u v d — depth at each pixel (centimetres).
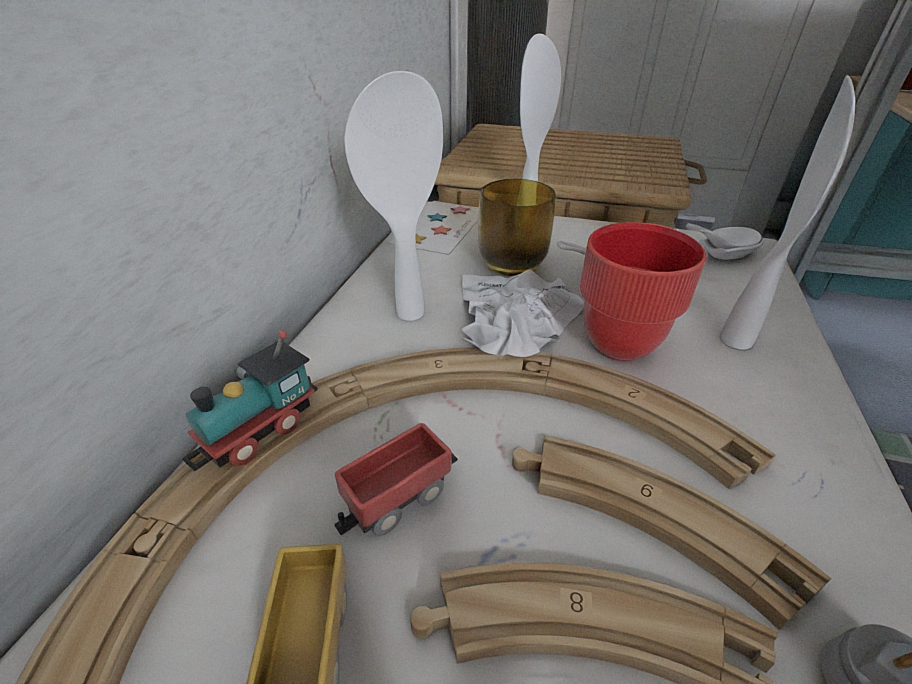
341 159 52.4
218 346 39.0
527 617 24.8
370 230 62.2
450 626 24.9
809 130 149.4
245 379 32.2
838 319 125.8
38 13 23.7
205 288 36.6
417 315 46.9
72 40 25.2
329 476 33.0
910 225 116.9
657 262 41.7
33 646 25.2
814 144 151.1
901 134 107.9
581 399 37.8
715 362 42.1
